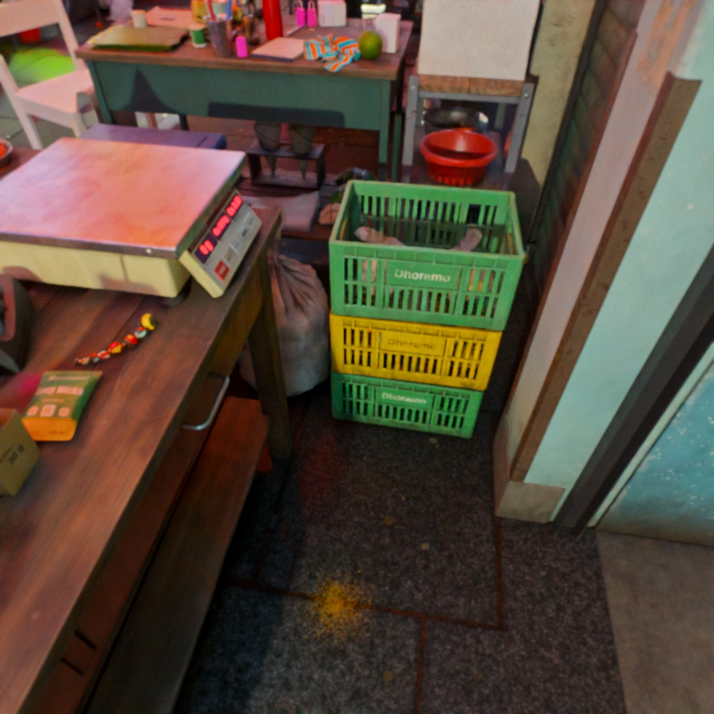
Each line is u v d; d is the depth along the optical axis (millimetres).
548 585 1224
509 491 1257
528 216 2028
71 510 544
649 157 670
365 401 1480
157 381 674
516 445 1216
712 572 1254
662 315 840
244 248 853
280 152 2025
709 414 979
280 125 2017
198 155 868
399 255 1120
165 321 758
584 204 908
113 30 1594
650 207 719
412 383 1394
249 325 976
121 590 619
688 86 608
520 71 1449
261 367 1199
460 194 1299
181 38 1586
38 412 616
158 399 653
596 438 1078
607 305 843
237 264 826
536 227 2051
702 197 698
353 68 1424
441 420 1486
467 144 1768
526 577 1237
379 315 1241
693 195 698
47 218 718
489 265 1108
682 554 1284
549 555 1276
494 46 1416
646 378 898
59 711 524
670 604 1199
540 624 1162
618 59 1322
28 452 569
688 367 870
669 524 1259
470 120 1926
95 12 5087
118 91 1592
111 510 545
